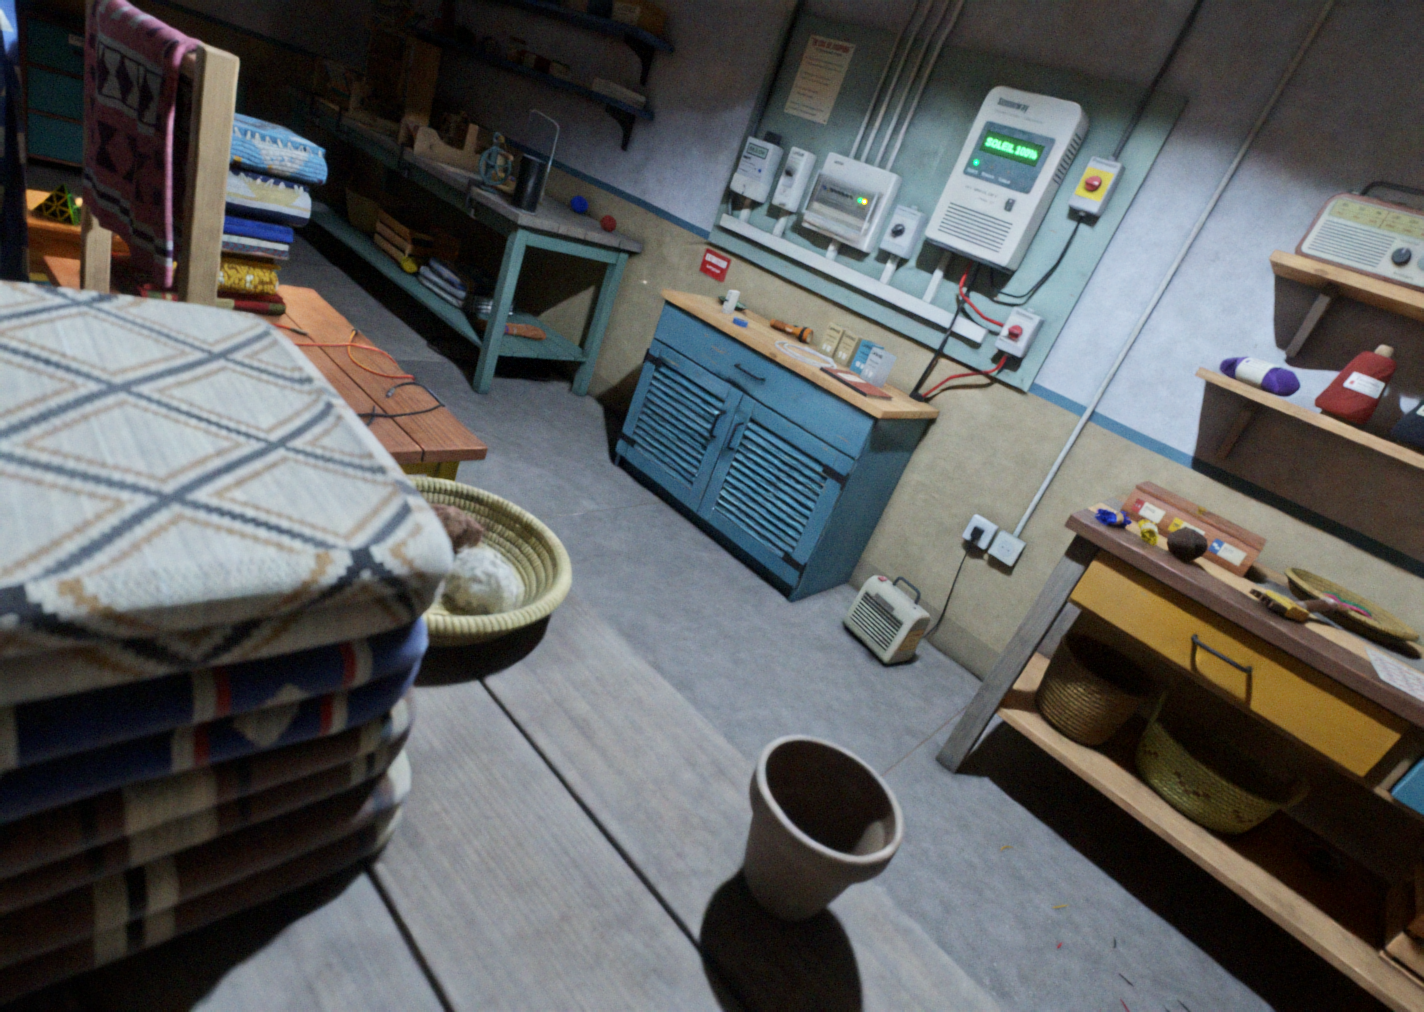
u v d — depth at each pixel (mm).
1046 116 2126
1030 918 1625
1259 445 1975
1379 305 1762
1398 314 1782
